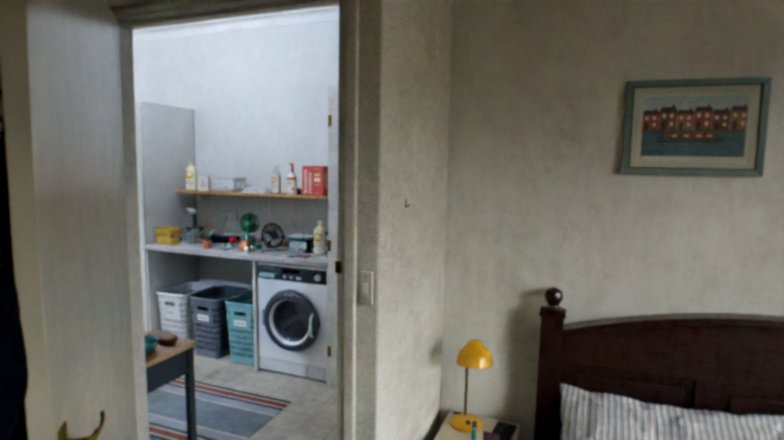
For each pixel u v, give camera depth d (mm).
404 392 1510
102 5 1292
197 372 3669
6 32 770
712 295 1575
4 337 798
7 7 767
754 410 1500
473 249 1844
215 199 4427
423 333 1668
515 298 1805
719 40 1499
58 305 908
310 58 3947
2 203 845
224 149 4337
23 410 958
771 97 1465
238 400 3238
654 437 1479
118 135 1480
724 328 1504
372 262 1259
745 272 1535
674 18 1536
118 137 1480
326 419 3026
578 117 1668
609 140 1640
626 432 1495
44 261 842
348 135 1230
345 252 1265
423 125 1538
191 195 4445
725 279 1557
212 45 4276
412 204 1480
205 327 3917
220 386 3438
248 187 4097
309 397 3312
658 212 1608
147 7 1428
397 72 1301
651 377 1608
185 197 4378
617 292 1678
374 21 1193
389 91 1255
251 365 3822
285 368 3652
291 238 3866
